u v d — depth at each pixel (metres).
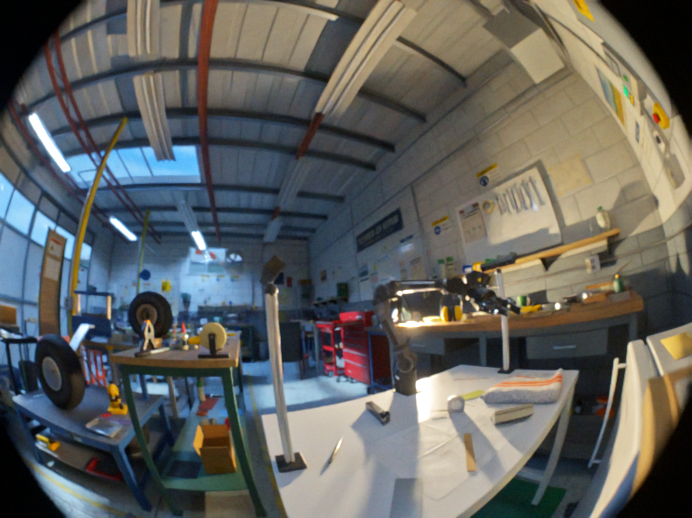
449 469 0.277
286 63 1.481
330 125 2.381
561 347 0.619
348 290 4.041
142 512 0.281
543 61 0.575
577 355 0.555
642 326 0.426
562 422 0.403
